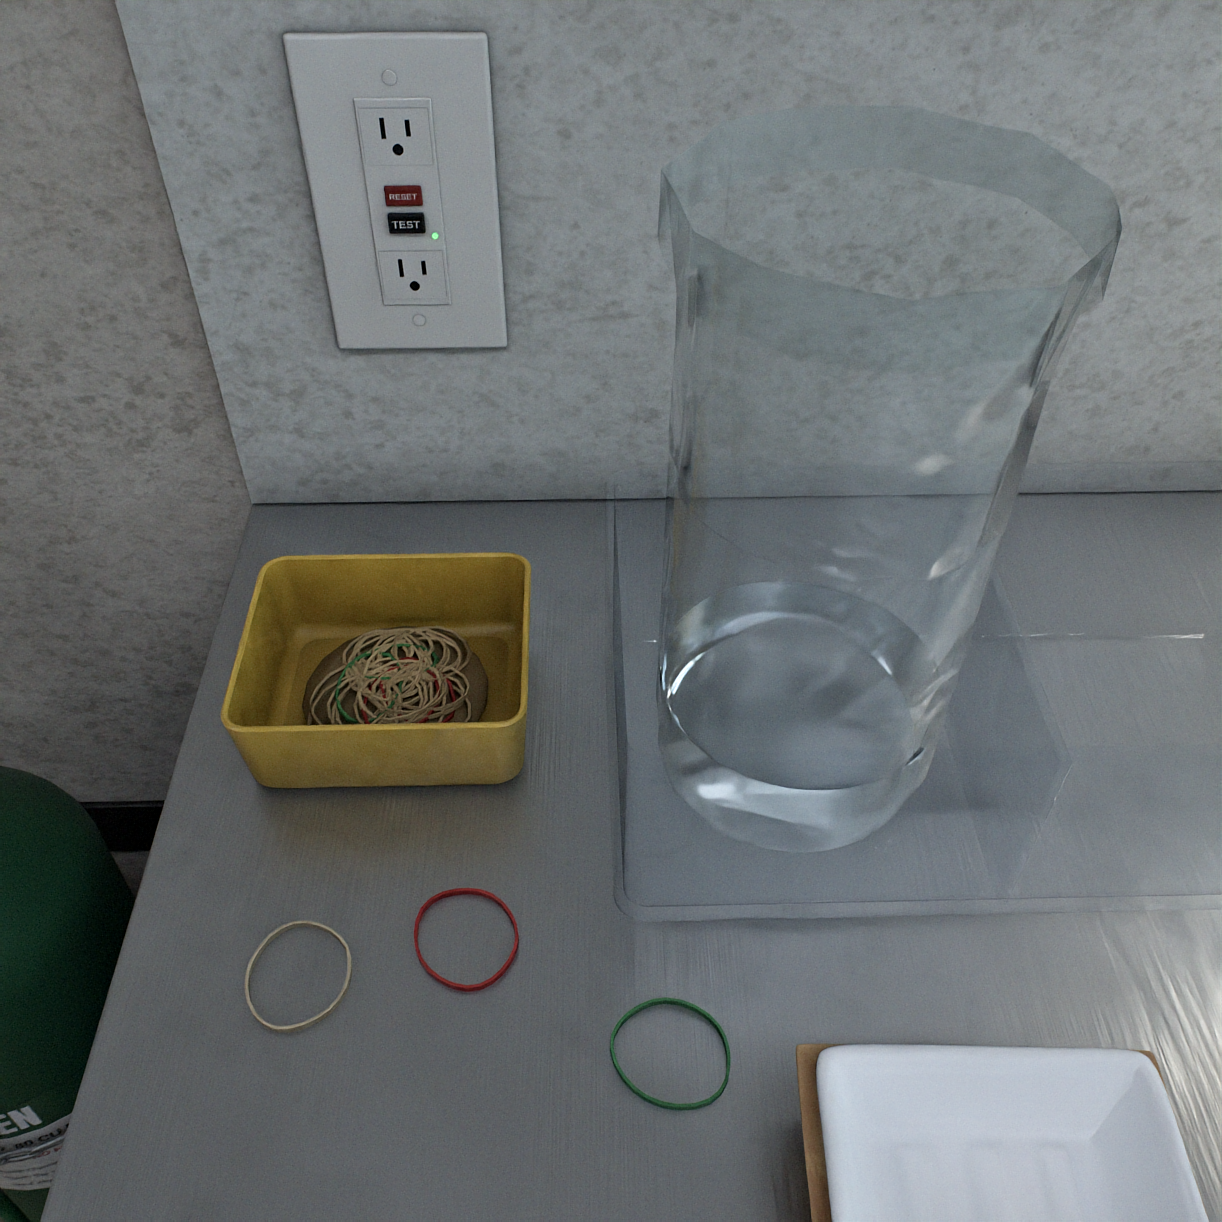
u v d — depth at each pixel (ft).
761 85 1.667
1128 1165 1.236
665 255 1.849
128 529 2.253
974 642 1.937
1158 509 2.186
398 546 2.103
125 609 2.404
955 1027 1.459
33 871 2.140
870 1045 1.278
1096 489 2.212
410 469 2.136
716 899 1.588
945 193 1.789
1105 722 1.815
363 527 2.140
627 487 2.179
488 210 1.772
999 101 1.692
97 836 2.342
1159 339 1.982
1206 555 2.094
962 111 1.701
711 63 1.644
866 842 1.655
